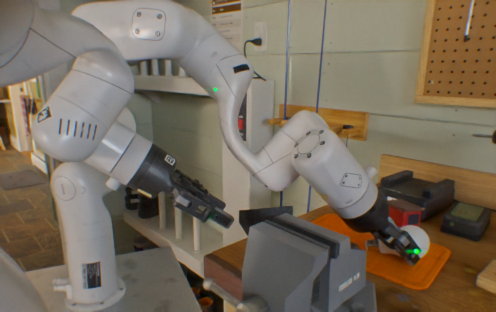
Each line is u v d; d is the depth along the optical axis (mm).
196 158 1812
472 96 840
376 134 1065
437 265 594
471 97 842
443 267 595
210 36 536
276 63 1310
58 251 2410
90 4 504
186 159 1885
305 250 389
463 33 832
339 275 452
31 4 264
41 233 2671
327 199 503
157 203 1841
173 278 837
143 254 945
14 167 4480
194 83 1457
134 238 2165
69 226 680
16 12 245
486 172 858
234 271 576
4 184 3785
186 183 533
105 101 411
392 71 997
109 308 725
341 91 1129
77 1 1691
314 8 1150
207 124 1692
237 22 1424
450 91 874
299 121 532
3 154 5168
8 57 257
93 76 404
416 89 929
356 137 1093
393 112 1015
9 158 4935
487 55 805
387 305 494
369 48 1035
